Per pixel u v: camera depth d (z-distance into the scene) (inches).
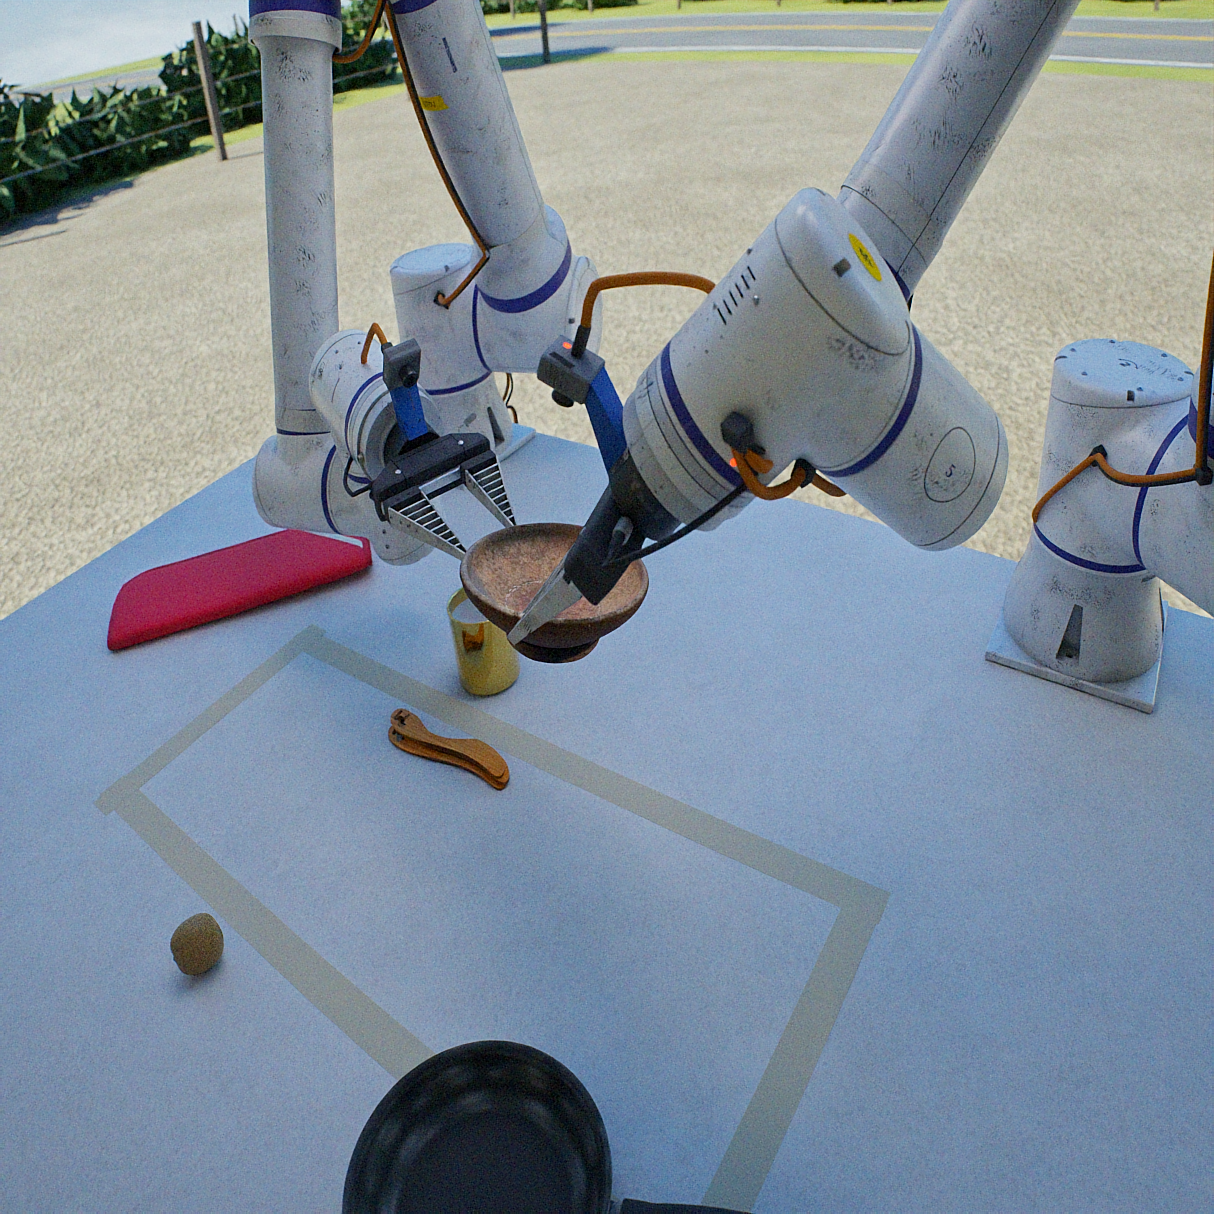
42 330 217.89
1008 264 183.61
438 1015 30.61
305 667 46.56
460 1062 27.77
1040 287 171.56
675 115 360.42
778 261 19.28
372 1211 24.89
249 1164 26.78
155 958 33.05
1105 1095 25.97
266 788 39.88
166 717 44.30
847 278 18.53
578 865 35.27
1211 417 29.71
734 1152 26.15
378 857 36.35
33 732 44.19
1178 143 273.50
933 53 25.28
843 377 19.65
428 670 45.50
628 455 23.37
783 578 48.89
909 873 33.39
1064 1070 26.77
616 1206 23.94
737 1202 25.00
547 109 406.51
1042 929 30.79
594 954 32.08
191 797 39.75
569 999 30.75
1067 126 301.40
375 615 49.64
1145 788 35.08
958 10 25.02
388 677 45.33
